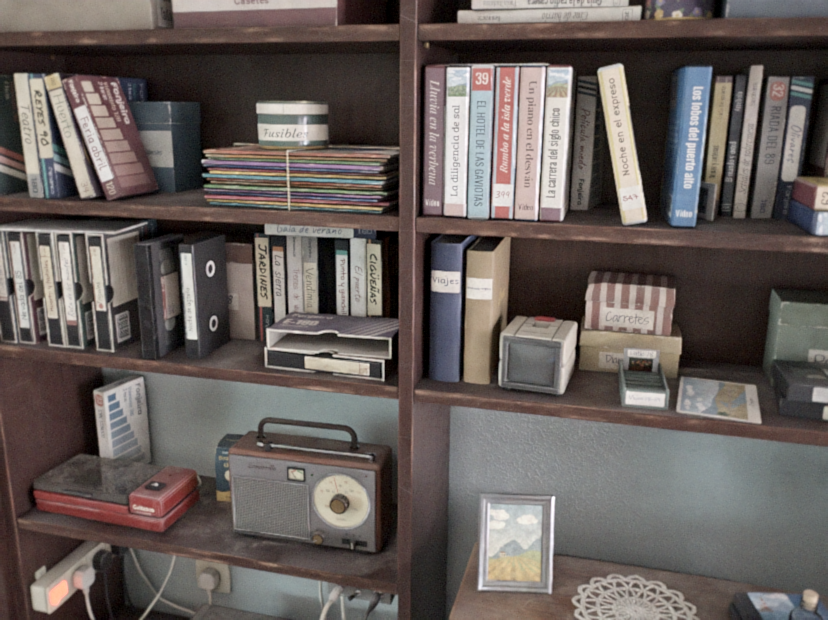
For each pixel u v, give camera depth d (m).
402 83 1.005
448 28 0.975
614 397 1.087
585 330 1.188
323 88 1.300
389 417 1.444
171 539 1.321
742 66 1.126
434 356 1.137
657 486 1.340
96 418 1.582
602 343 1.180
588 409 1.051
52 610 1.437
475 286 1.098
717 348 1.235
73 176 1.242
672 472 1.326
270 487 1.282
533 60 1.200
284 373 1.171
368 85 1.278
